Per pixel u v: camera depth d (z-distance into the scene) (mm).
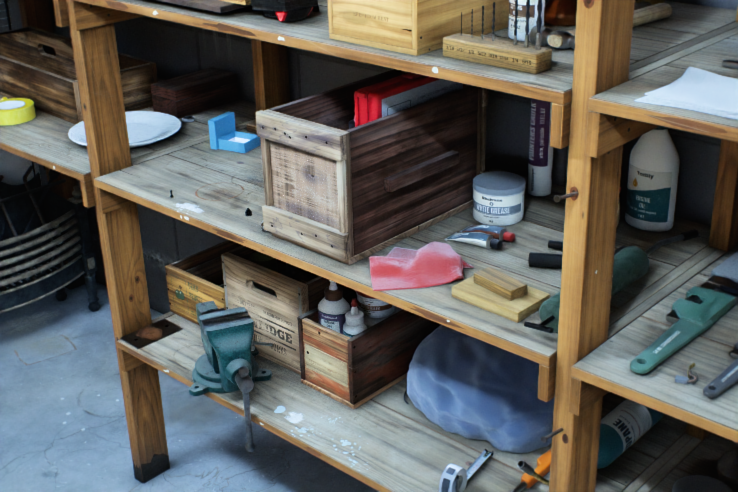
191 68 3006
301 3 1822
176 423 2965
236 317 2262
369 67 2530
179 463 2794
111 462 2806
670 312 1686
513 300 1730
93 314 3571
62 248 3391
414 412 2214
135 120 2687
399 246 1979
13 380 3196
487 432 2087
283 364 2389
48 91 2758
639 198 1997
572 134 1461
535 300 1728
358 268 1897
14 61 2856
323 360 2245
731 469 1936
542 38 1639
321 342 2232
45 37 2924
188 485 2708
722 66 1523
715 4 1892
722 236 1923
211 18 1897
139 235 2491
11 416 3018
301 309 2275
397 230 1985
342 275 1874
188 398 3081
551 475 1705
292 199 1961
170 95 2721
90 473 2764
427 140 1979
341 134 1797
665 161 1947
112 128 2353
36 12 3359
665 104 1360
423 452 2085
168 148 2522
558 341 1602
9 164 3490
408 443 2114
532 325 1629
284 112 1961
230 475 2741
